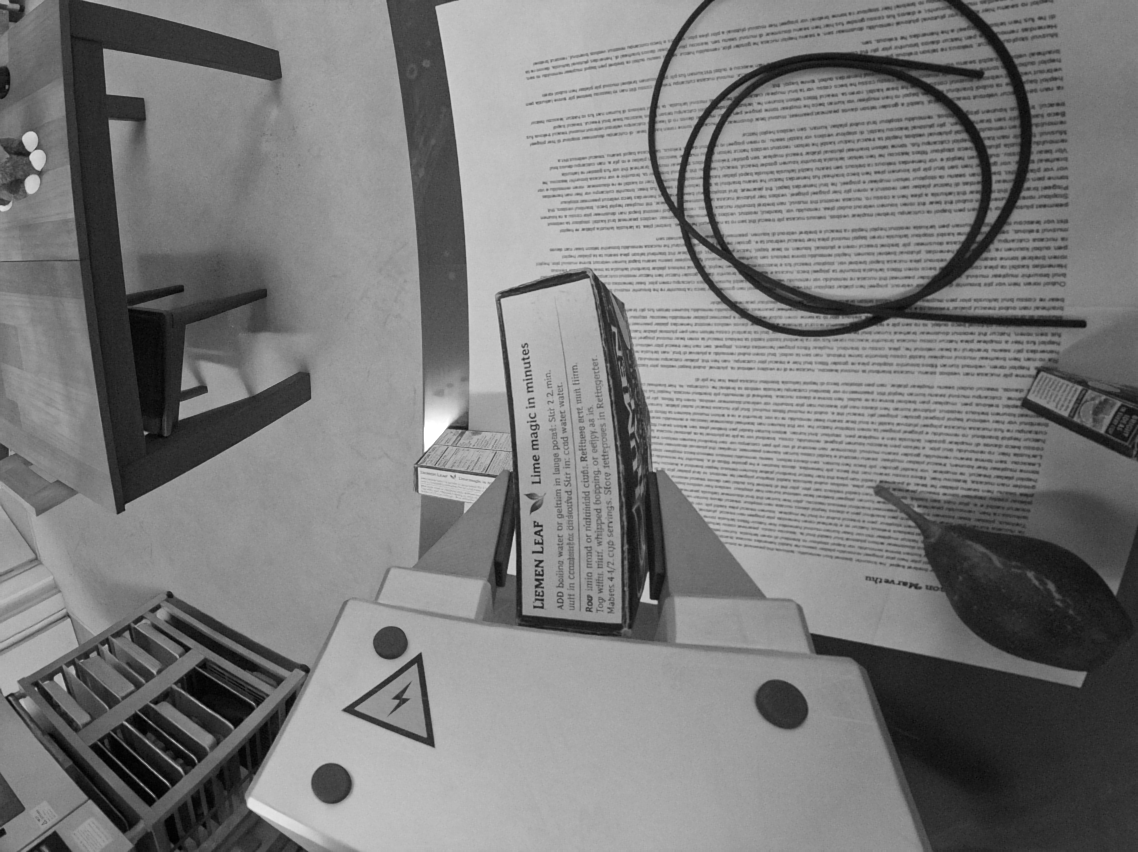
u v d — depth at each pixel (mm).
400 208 1299
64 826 997
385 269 1347
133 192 2059
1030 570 99
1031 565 100
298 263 1546
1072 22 98
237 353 1756
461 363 393
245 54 1388
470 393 388
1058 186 110
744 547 232
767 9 209
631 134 286
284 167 1545
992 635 104
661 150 272
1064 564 91
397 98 1268
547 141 329
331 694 67
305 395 1530
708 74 243
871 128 176
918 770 132
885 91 168
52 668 1712
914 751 136
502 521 101
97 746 1348
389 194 1317
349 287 1430
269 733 1537
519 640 62
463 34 362
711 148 245
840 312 193
